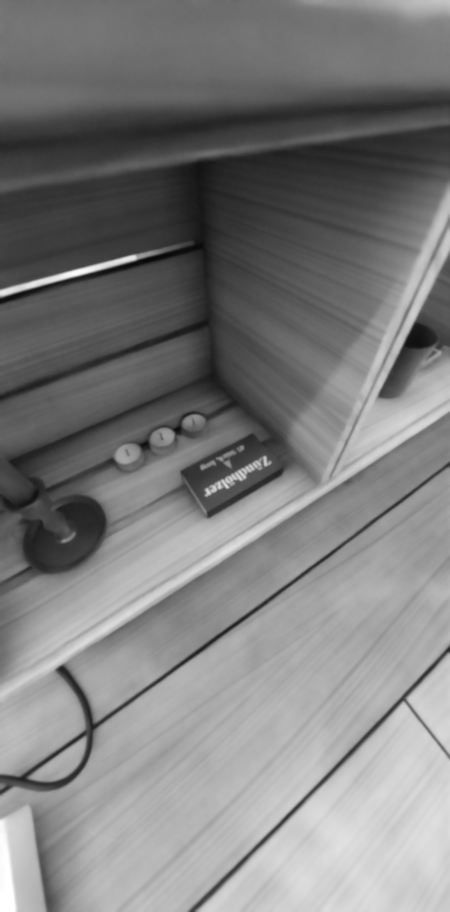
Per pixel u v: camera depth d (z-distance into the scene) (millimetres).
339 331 228
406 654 320
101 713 302
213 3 51
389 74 75
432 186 141
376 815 248
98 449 405
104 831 251
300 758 274
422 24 71
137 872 236
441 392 443
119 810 258
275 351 311
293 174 202
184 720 295
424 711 289
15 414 356
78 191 254
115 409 431
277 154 205
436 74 81
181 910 222
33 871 232
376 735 280
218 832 247
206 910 222
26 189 237
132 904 225
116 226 286
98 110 53
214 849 241
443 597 353
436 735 278
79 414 404
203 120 65
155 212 295
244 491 334
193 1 50
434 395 439
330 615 348
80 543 314
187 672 321
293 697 302
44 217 254
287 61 63
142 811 257
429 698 295
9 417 354
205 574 385
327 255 207
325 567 383
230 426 420
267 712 296
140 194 279
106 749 284
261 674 316
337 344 235
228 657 327
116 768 276
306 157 188
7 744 289
